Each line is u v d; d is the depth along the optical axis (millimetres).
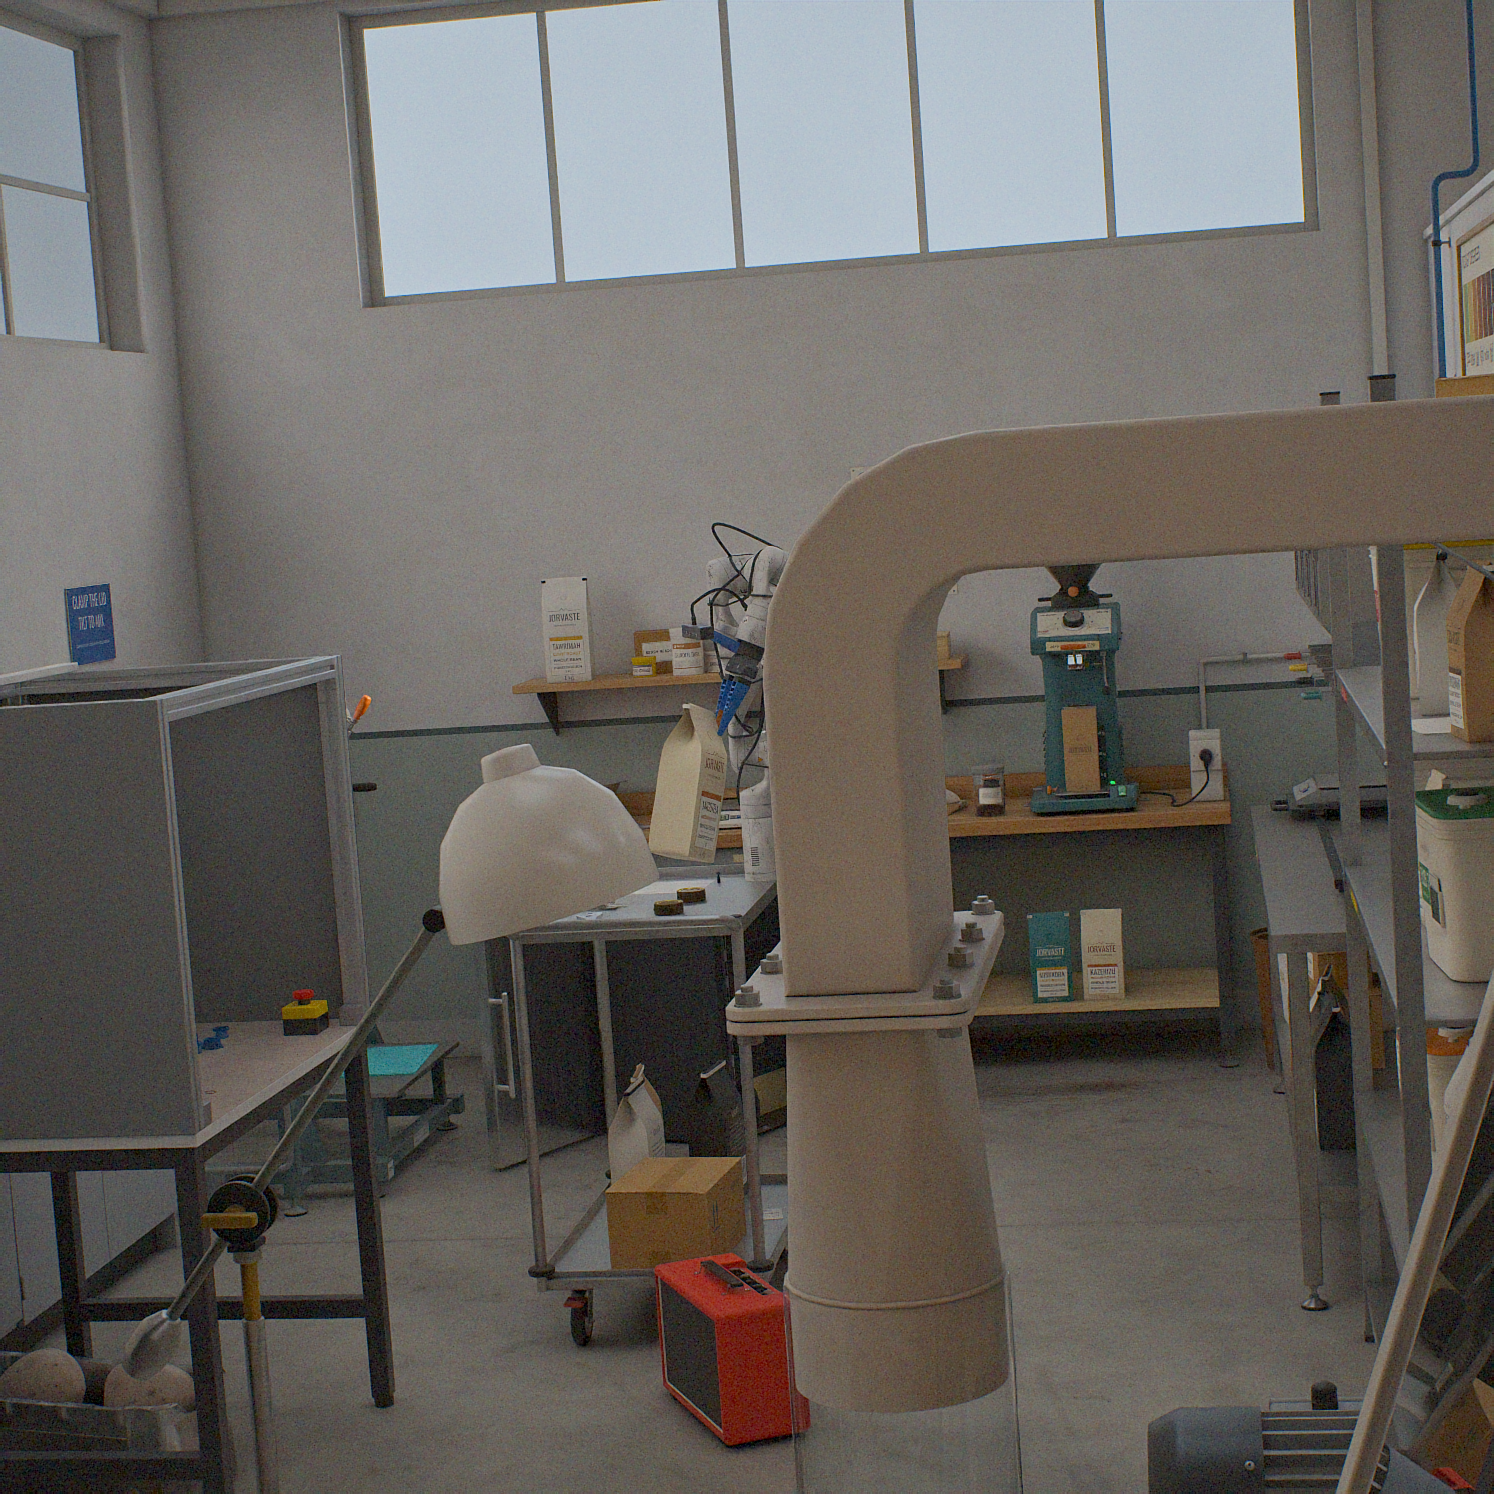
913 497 1324
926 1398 1424
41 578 7609
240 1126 4772
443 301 8707
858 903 1349
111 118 8430
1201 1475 1935
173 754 5470
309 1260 6591
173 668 5409
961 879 8524
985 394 8356
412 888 8802
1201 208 8335
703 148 8549
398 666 8731
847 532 1331
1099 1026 8506
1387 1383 1751
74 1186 5582
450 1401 5501
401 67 8668
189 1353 5931
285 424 8705
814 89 8477
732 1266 5411
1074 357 8303
